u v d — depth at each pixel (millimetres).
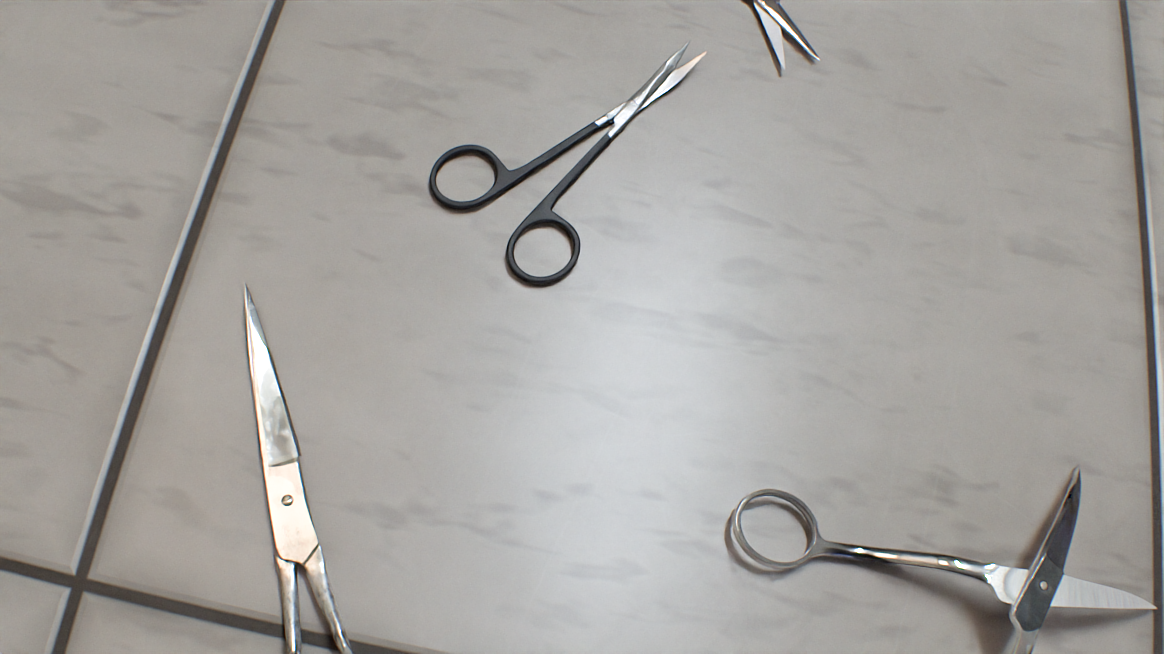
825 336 368
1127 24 444
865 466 352
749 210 384
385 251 361
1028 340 377
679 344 360
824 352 366
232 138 371
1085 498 356
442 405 343
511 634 318
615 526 334
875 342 369
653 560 332
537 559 328
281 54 386
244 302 348
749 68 408
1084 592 325
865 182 394
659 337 361
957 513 349
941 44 425
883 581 337
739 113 399
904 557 331
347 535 323
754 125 398
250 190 364
